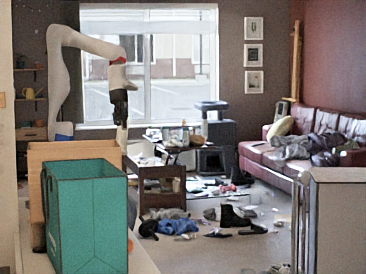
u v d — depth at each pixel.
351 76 7.572
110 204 2.019
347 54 7.638
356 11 7.386
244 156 8.369
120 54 2.911
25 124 8.548
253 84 9.138
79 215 1.996
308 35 8.609
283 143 7.802
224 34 8.985
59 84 3.044
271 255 5.383
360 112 7.412
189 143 6.732
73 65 8.531
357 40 7.400
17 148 8.561
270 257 5.333
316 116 7.715
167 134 6.831
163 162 6.947
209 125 8.705
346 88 7.700
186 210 6.774
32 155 2.326
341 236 3.734
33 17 8.411
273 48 9.161
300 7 8.800
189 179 8.313
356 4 7.377
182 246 5.655
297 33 8.725
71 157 2.351
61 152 2.343
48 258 2.257
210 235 5.935
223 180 8.345
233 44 9.029
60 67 3.045
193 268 5.097
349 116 7.015
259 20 9.048
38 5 8.407
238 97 9.132
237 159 9.234
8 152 2.534
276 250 5.512
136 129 8.875
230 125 8.751
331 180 3.718
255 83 9.120
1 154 2.529
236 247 5.609
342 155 6.453
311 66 8.568
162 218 6.425
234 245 5.666
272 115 9.271
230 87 9.091
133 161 6.950
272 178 7.407
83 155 2.358
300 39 8.746
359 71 7.392
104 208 2.015
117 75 2.869
